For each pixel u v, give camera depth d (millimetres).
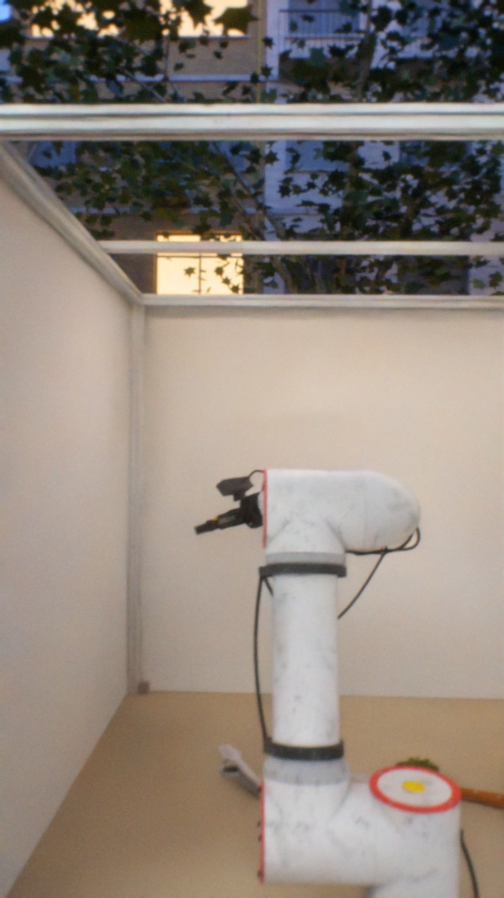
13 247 992
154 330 1833
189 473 1831
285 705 884
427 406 1810
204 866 1074
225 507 1828
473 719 1671
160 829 1176
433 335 1809
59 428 1216
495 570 1806
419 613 1813
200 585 1831
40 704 1134
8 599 990
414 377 1811
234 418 1827
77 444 1329
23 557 1048
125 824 1190
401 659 1814
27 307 1051
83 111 799
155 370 1833
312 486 935
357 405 1816
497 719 1672
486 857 1108
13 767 1018
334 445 1819
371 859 821
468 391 1807
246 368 1825
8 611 991
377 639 1816
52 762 1201
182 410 1831
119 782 1337
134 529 1813
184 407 1831
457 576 1809
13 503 1005
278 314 1822
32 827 1103
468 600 1808
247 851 1116
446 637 1810
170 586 1834
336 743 882
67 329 1255
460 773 1392
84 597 1393
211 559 1830
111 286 1587
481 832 1180
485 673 1807
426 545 1811
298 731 868
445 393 1809
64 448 1246
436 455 1810
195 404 1830
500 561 1805
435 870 823
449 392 1808
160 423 1833
